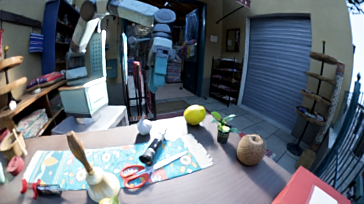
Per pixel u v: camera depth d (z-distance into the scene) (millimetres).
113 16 1676
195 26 2965
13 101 219
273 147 1389
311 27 922
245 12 2041
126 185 205
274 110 2146
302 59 1375
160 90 3849
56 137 292
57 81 834
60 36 1025
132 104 2149
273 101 2142
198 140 388
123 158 285
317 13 696
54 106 743
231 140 387
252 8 1840
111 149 308
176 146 353
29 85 497
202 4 2400
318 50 954
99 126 570
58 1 539
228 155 321
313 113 1068
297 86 1589
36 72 675
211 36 2807
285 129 1805
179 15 8019
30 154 160
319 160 686
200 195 207
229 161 299
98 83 592
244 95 2884
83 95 485
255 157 252
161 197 199
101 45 569
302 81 1477
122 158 285
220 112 2472
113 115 702
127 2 281
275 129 1828
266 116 2334
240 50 2501
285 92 1853
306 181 109
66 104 494
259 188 205
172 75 4810
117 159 278
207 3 2396
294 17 1211
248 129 1864
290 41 1489
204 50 2881
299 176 125
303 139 1387
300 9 950
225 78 2826
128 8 284
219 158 311
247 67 2665
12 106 192
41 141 239
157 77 282
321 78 741
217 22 2663
